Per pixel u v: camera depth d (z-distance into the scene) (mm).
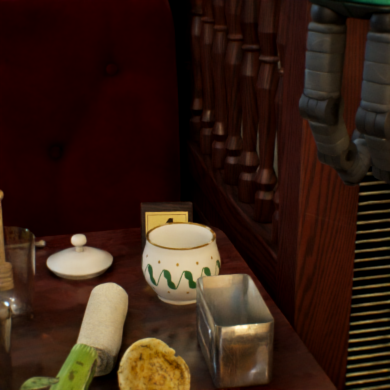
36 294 929
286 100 966
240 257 1014
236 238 1255
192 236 943
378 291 1615
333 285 999
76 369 646
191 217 1013
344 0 433
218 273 907
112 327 801
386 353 1514
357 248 1572
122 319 834
